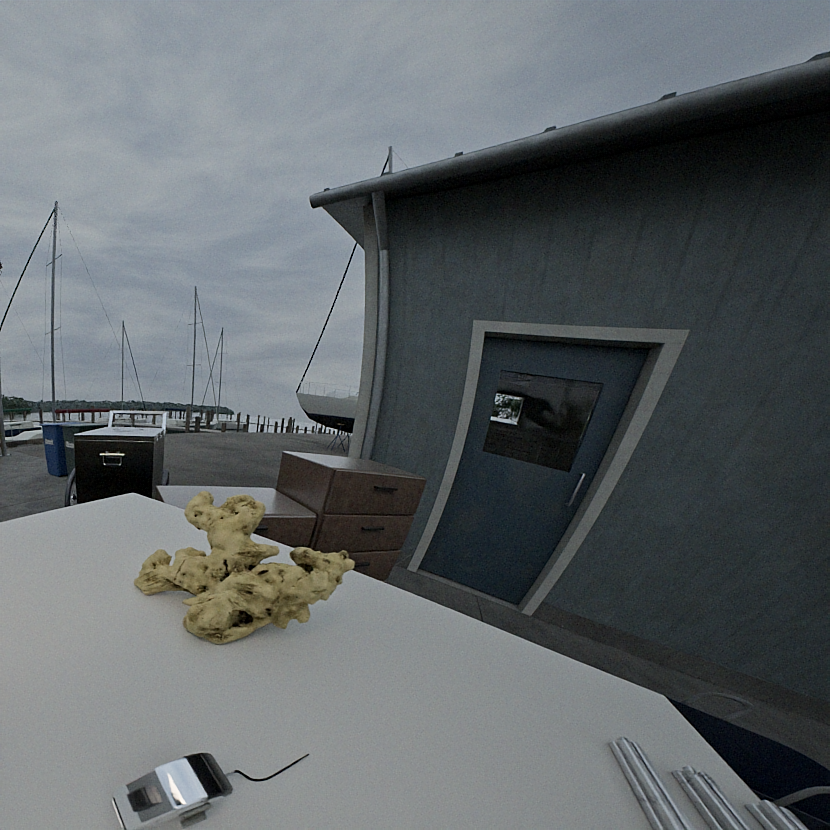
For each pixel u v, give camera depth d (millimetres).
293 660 322
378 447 1852
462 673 243
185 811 142
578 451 807
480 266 818
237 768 201
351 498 1075
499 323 891
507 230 615
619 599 670
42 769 201
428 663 274
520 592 1226
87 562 560
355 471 1038
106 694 288
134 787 162
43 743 227
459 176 584
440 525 1676
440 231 865
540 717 151
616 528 673
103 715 262
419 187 761
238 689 289
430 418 1480
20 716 254
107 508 849
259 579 354
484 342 1047
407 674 267
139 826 138
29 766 203
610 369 560
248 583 353
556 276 561
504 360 995
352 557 1216
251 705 267
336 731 219
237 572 378
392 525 1148
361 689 263
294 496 1322
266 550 377
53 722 251
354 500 1080
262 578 352
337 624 376
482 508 1393
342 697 258
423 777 148
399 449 1730
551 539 1025
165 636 376
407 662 285
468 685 224
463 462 1434
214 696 282
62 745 227
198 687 295
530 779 106
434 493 1603
